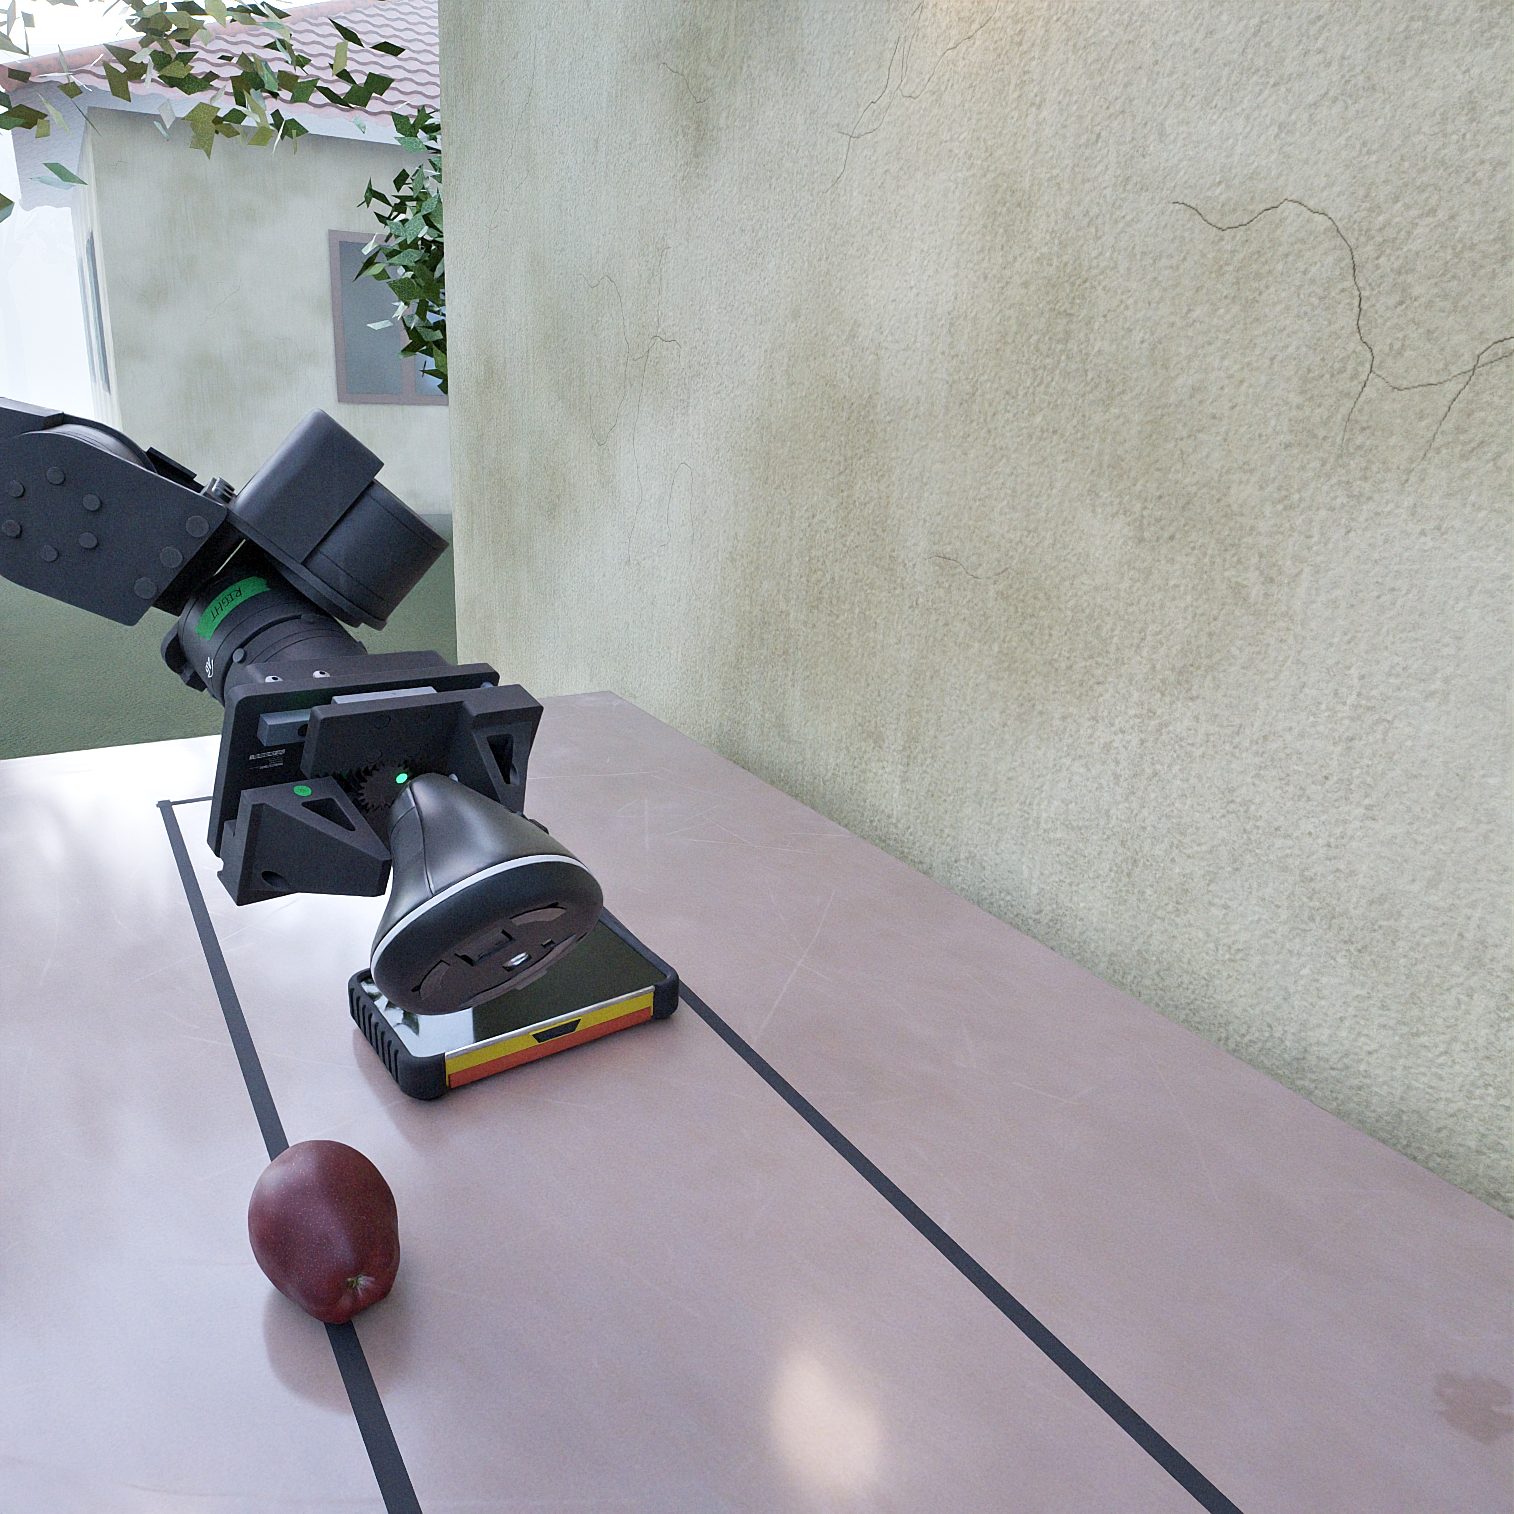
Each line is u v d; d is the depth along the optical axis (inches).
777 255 57.38
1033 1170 28.46
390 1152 27.91
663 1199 26.83
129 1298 23.01
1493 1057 31.90
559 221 79.92
